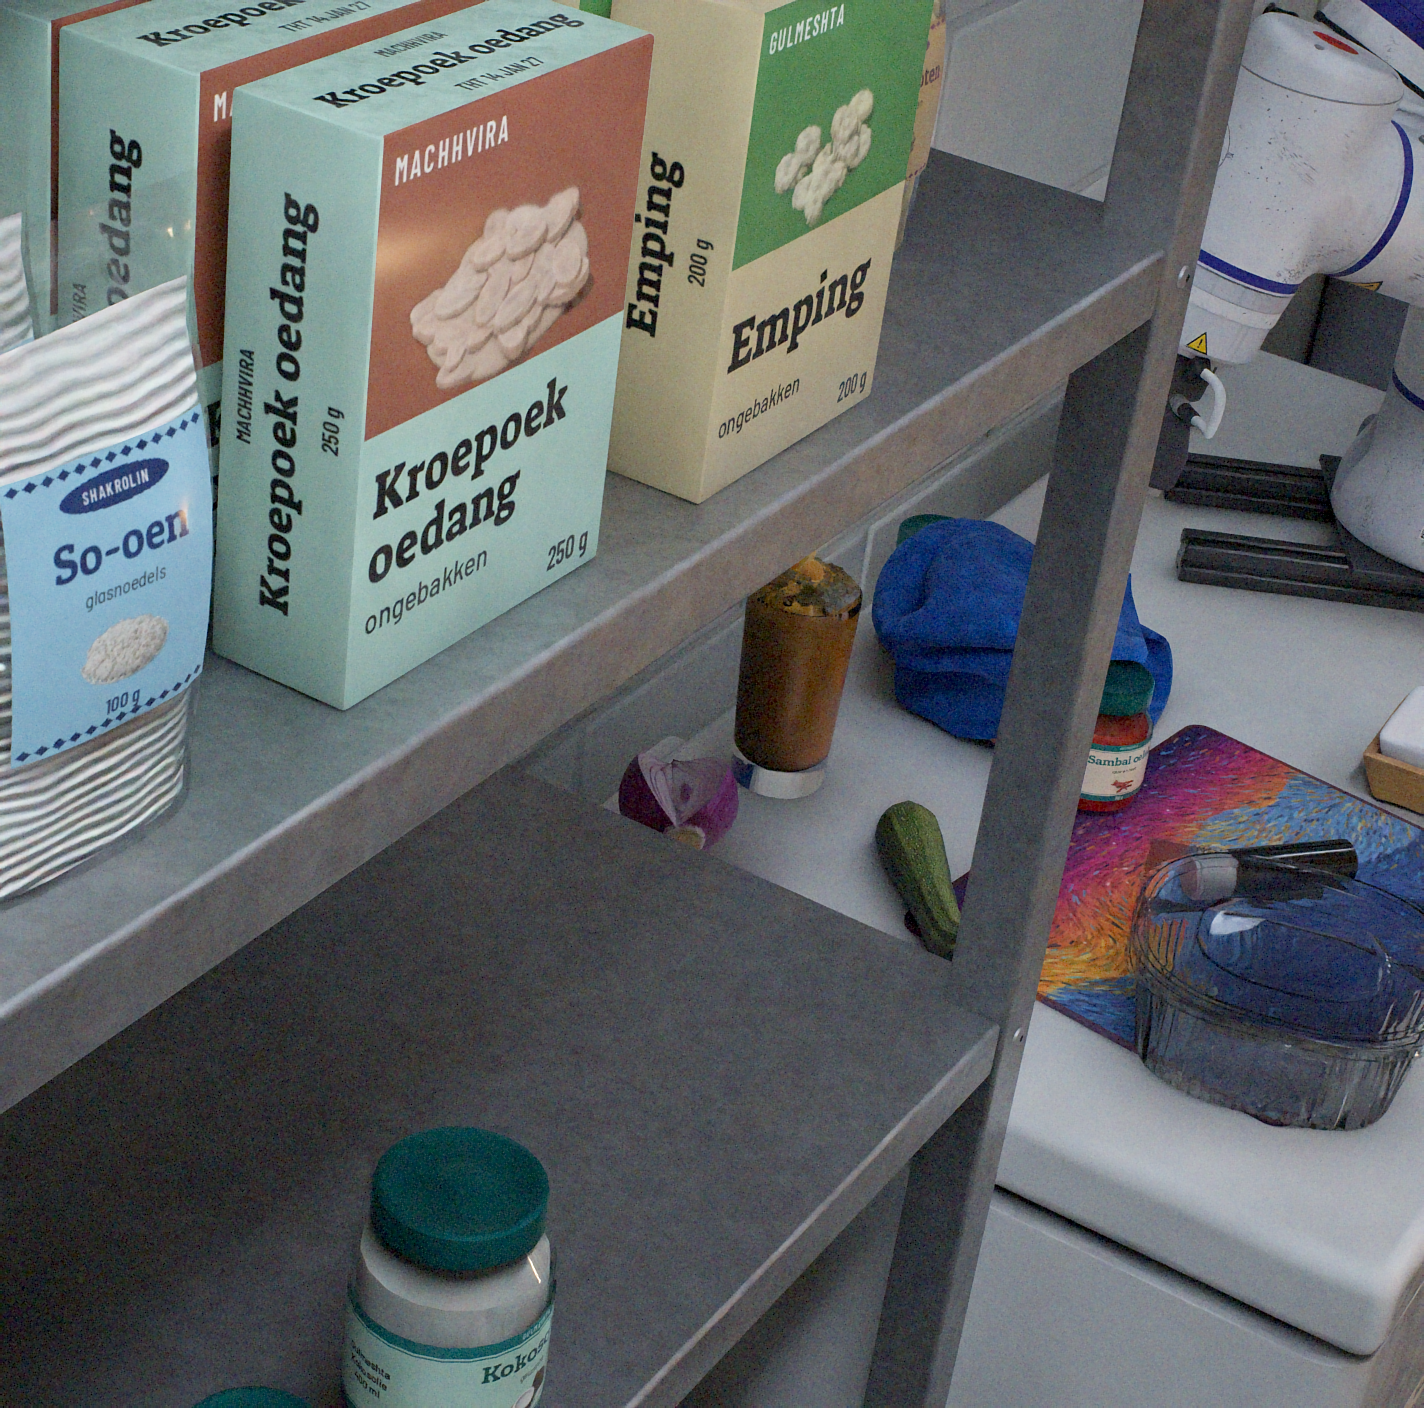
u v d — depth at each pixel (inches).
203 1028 52.81
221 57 30.64
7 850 28.49
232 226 30.66
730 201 35.79
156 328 27.93
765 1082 53.33
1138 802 73.48
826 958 56.85
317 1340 46.41
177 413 28.09
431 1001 54.25
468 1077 52.48
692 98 35.49
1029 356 44.03
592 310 33.99
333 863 31.66
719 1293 48.40
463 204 30.84
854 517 40.52
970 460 95.58
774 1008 55.28
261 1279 47.45
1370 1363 60.94
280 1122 50.83
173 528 28.09
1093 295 45.60
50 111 31.45
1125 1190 61.47
